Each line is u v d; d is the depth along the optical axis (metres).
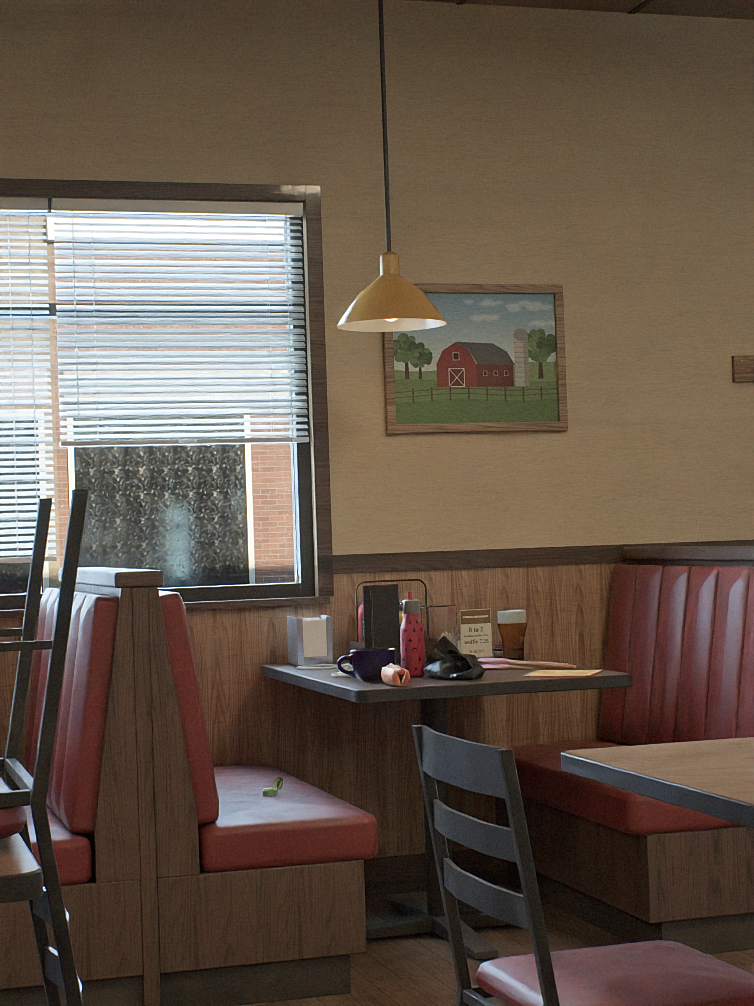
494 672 4.930
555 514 5.891
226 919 4.368
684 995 2.614
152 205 5.543
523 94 5.904
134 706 4.321
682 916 4.712
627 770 2.854
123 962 4.294
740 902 4.761
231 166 5.617
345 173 5.722
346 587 5.681
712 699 5.109
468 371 5.807
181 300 5.577
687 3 5.935
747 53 6.144
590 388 5.940
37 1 5.461
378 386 5.732
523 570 5.853
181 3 5.588
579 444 5.923
